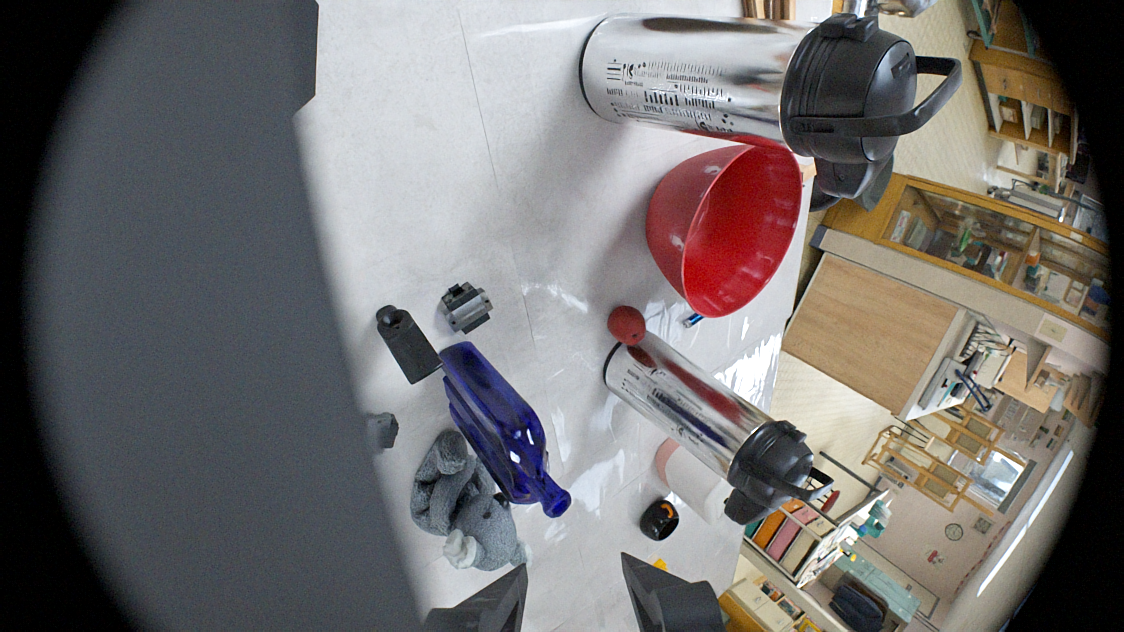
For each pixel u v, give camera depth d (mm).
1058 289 6710
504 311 702
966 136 3766
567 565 1157
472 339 690
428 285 612
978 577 6458
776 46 397
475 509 674
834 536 3367
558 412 875
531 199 646
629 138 699
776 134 427
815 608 3345
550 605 1206
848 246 2570
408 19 466
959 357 2626
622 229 770
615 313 814
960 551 7297
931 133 3231
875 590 6141
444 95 522
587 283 777
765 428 686
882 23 2271
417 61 489
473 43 513
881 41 344
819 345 2652
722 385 777
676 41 479
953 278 2162
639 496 1214
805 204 1075
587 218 718
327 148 476
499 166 597
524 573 215
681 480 1099
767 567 3681
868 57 343
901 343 2331
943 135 3400
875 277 2465
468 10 494
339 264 535
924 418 7672
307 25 409
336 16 427
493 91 551
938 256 3041
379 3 444
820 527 3290
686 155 782
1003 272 3482
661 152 747
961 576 7190
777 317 1232
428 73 501
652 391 802
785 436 672
